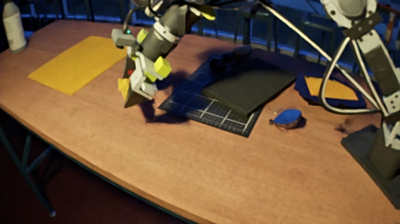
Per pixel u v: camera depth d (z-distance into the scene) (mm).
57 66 819
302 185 447
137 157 511
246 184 457
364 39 331
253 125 571
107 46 910
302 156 500
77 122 594
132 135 558
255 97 625
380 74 342
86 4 3148
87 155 514
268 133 554
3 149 1980
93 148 529
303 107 620
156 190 451
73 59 850
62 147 543
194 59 809
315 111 607
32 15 4776
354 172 458
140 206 1620
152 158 509
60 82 735
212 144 535
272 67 735
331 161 485
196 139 546
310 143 527
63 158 1927
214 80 711
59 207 1576
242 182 461
